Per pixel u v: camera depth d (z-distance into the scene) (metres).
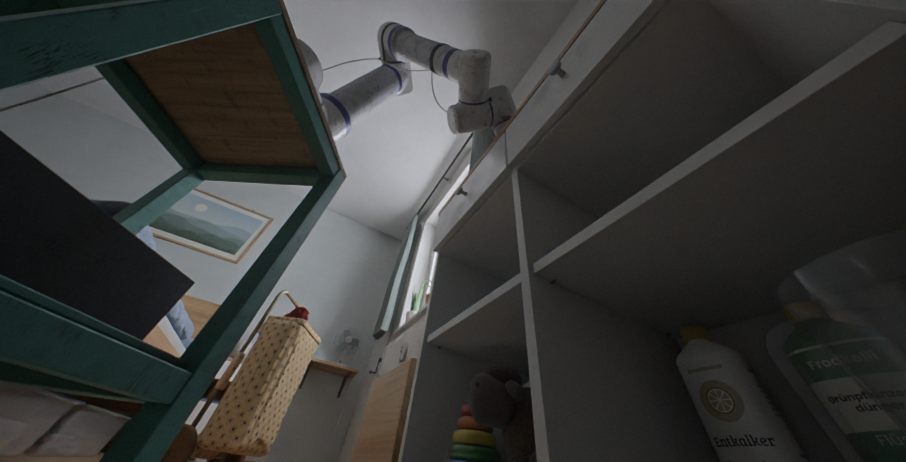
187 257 2.462
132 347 0.302
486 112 0.905
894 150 0.230
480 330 0.578
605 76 0.460
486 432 0.481
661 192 0.285
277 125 0.617
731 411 0.324
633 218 0.314
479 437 0.468
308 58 0.740
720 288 0.389
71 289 0.288
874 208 0.271
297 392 2.287
